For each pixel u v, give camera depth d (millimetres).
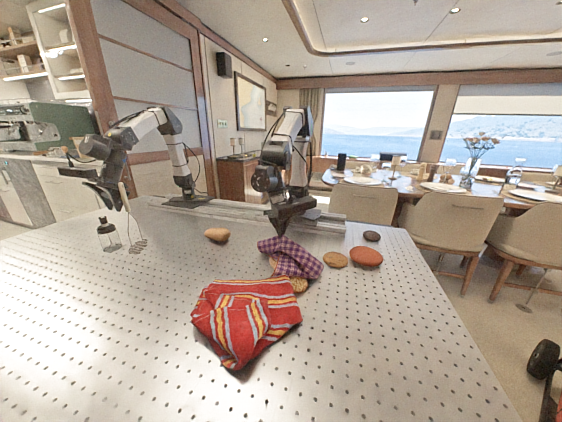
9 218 2394
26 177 1953
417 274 617
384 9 1642
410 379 348
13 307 467
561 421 724
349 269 635
